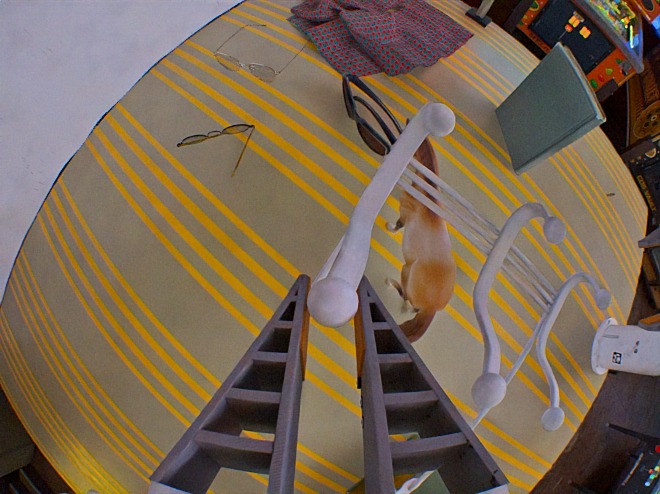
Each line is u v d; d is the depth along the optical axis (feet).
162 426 1.042
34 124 0.823
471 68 1.429
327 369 1.132
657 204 2.112
